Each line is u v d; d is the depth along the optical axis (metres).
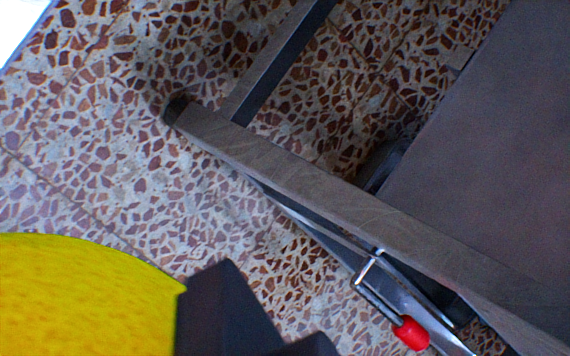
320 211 1.415
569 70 1.344
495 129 1.361
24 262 0.155
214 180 1.733
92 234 1.642
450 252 1.265
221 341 0.134
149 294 0.159
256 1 1.681
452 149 1.381
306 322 1.924
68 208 1.607
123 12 1.566
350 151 1.868
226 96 1.701
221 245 1.777
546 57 1.371
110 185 1.634
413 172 1.396
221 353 0.132
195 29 1.637
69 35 1.531
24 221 1.574
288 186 1.443
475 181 1.340
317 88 1.792
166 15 1.604
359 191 1.377
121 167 1.636
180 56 1.637
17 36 0.529
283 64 1.592
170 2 1.602
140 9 1.579
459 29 1.924
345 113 1.838
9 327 0.147
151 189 1.675
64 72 1.543
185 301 0.145
